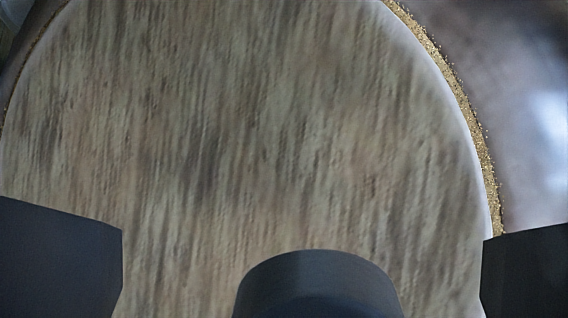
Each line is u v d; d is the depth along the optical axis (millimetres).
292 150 201
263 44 203
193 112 214
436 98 183
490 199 183
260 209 207
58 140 237
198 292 218
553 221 183
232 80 208
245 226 210
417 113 186
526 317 118
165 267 222
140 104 222
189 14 212
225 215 212
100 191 231
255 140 206
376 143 191
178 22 214
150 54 219
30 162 242
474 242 183
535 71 186
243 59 206
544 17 191
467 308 185
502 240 128
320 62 196
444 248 186
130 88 223
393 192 190
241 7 205
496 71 184
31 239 103
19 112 243
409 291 191
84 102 231
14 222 99
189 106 214
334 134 196
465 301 185
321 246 200
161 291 223
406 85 186
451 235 185
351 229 196
